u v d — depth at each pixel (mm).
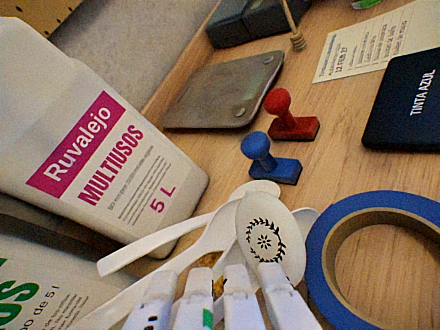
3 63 210
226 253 235
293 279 206
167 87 531
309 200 280
